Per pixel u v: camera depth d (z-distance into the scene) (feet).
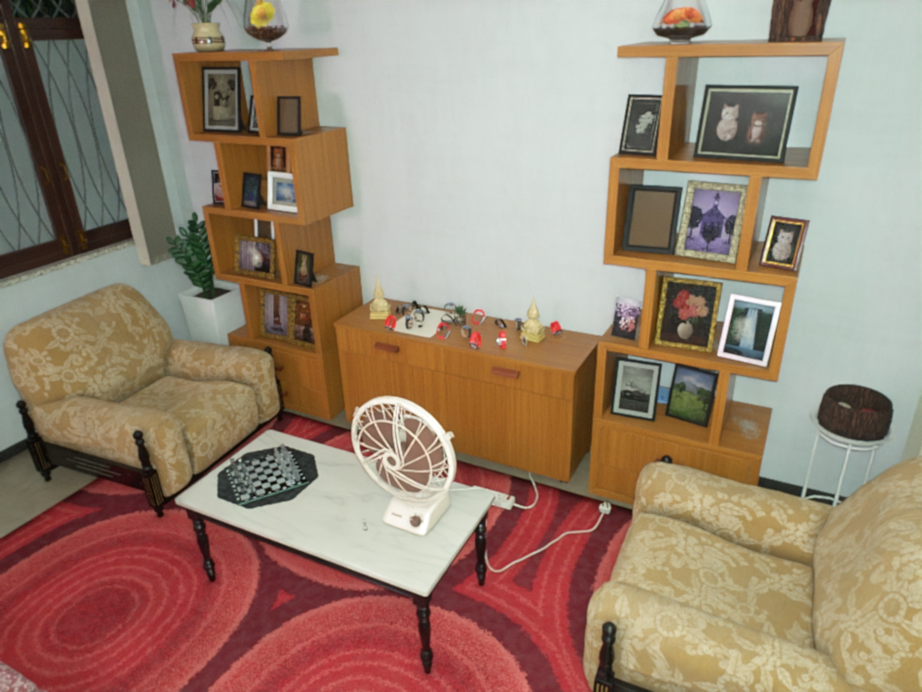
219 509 8.468
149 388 12.306
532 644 8.241
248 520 8.260
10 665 8.207
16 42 11.319
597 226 10.412
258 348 13.088
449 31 10.288
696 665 6.319
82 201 12.859
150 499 10.422
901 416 9.437
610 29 9.219
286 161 12.139
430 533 7.947
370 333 11.510
